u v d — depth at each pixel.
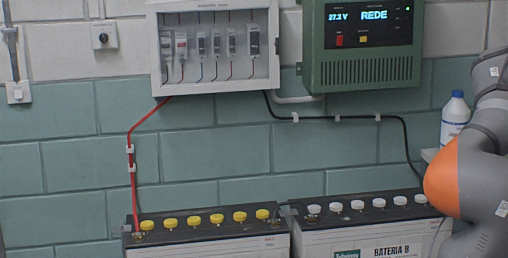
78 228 2.365
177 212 2.222
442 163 1.594
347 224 2.118
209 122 2.322
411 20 2.165
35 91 2.189
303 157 2.424
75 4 2.124
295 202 2.152
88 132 2.262
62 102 2.215
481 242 1.565
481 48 2.405
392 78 2.220
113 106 2.248
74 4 2.123
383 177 2.504
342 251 2.146
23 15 2.108
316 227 2.103
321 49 2.147
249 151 2.382
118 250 2.418
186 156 2.348
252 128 2.357
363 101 2.394
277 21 2.133
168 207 2.397
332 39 2.140
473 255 1.577
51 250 2.374
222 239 2.061
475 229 1.591
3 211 2.299
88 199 2.337
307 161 2.431
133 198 2.218
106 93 2.230
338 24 2.128
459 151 1.595
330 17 2.116
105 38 2.121
